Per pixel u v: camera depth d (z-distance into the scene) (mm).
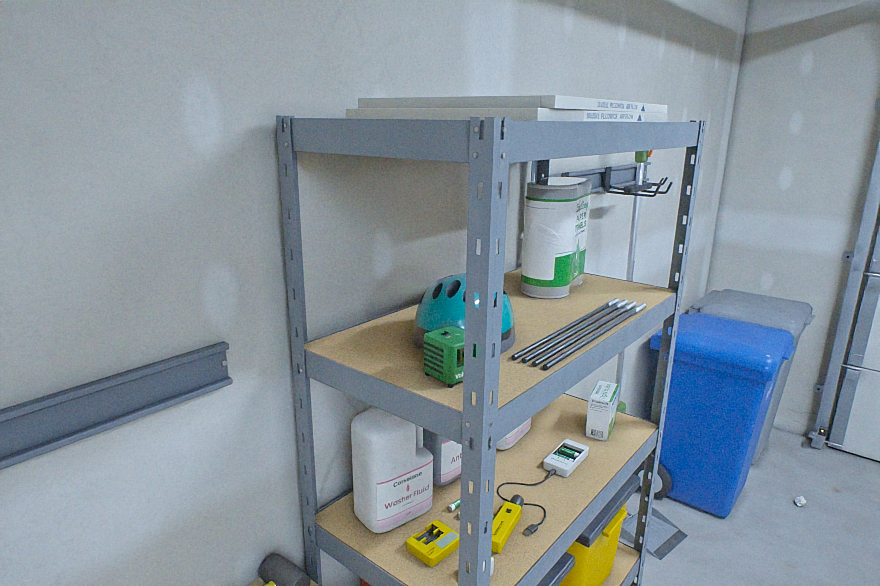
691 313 3186
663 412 1612
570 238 1406
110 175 839
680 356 2645
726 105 3233
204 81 920
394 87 1242
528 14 1576
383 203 1284
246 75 973
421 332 1074
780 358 2470
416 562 1119
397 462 1166
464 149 764
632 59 2151
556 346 1135
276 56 1010
